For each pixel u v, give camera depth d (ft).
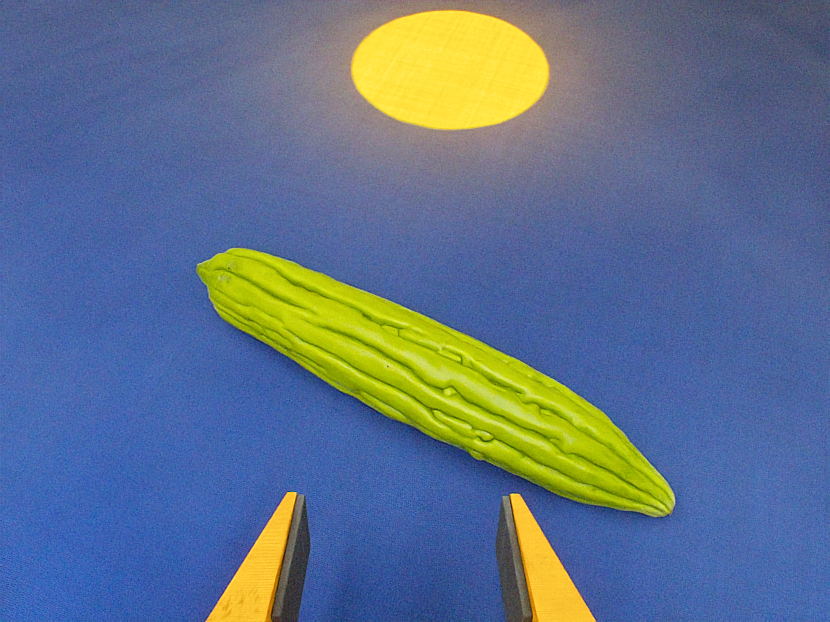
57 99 1.026
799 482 0.650
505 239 0.844
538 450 0.573
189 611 0.581
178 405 0.704
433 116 0.993
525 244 0.839
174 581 0.596
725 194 0.893
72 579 0.597
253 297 0.661
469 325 0.765
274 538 0.414
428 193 0.894
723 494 0.644
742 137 0.965
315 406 0.703
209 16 1.166
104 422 0.692
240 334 0.758
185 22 1.155
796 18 1.165
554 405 0.586
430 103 1.012
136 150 0.950
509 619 0.419
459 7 1.179
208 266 0.717
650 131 0.972
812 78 1.056
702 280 0.804
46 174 0.922
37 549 0.613
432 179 0.911
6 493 0.645
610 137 0.964
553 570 0.393
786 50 1.103
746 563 0.604
